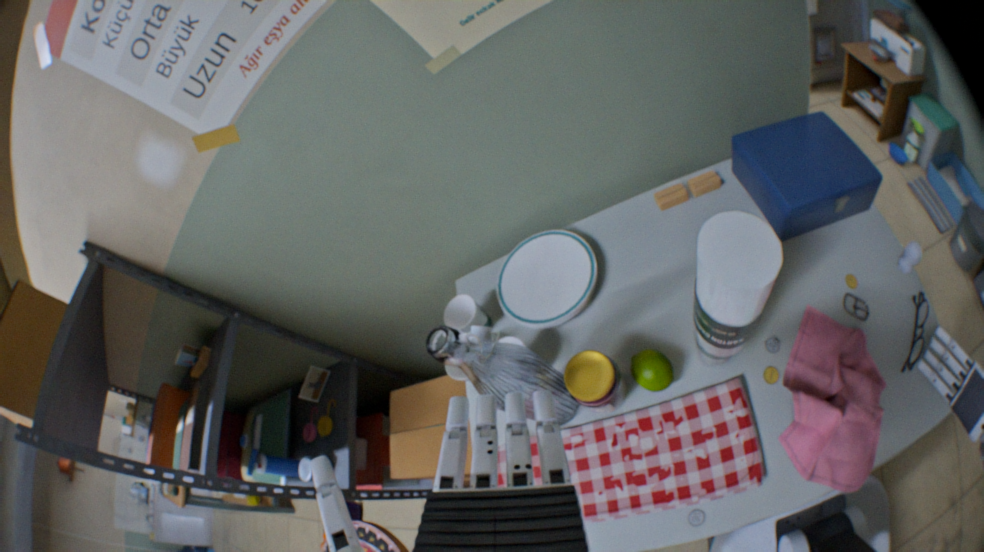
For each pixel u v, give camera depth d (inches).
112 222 17.24
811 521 16.55
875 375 7.61
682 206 18.43
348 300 33.39
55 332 14.90
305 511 79.43
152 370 44.63
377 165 19.53
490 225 25.58
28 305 12.31
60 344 14.45
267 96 13.49
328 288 31.16
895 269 6.83
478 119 17.03
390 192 21.76
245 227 22.32
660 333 17.56
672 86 13.53
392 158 19.18
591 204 23.63
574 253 22.15
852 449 7.85
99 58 6.01
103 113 9.33
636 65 12.80
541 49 12.74
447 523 5.26
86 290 17.46
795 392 10.53
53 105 6.05
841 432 8.65
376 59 12.93
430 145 18.57
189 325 33.69
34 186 9.68
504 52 13.02
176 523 112.22
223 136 14.89
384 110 15.94
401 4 10.18
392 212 23.50
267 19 9.30
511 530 4.87
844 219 9.92
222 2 7.41
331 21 10.42
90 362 26.00
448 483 6.77
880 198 17.65
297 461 40.99
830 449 8.89
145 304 28.21
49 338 14.24
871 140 16.89
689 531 12.91
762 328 13.45
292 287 30.26
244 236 23.15
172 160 14.98
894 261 6.87
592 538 16.09
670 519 13.83
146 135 12.47
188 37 8.32
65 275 19.75
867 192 7.27
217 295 29.46
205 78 11.03
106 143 11.28
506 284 24.81
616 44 11.81
